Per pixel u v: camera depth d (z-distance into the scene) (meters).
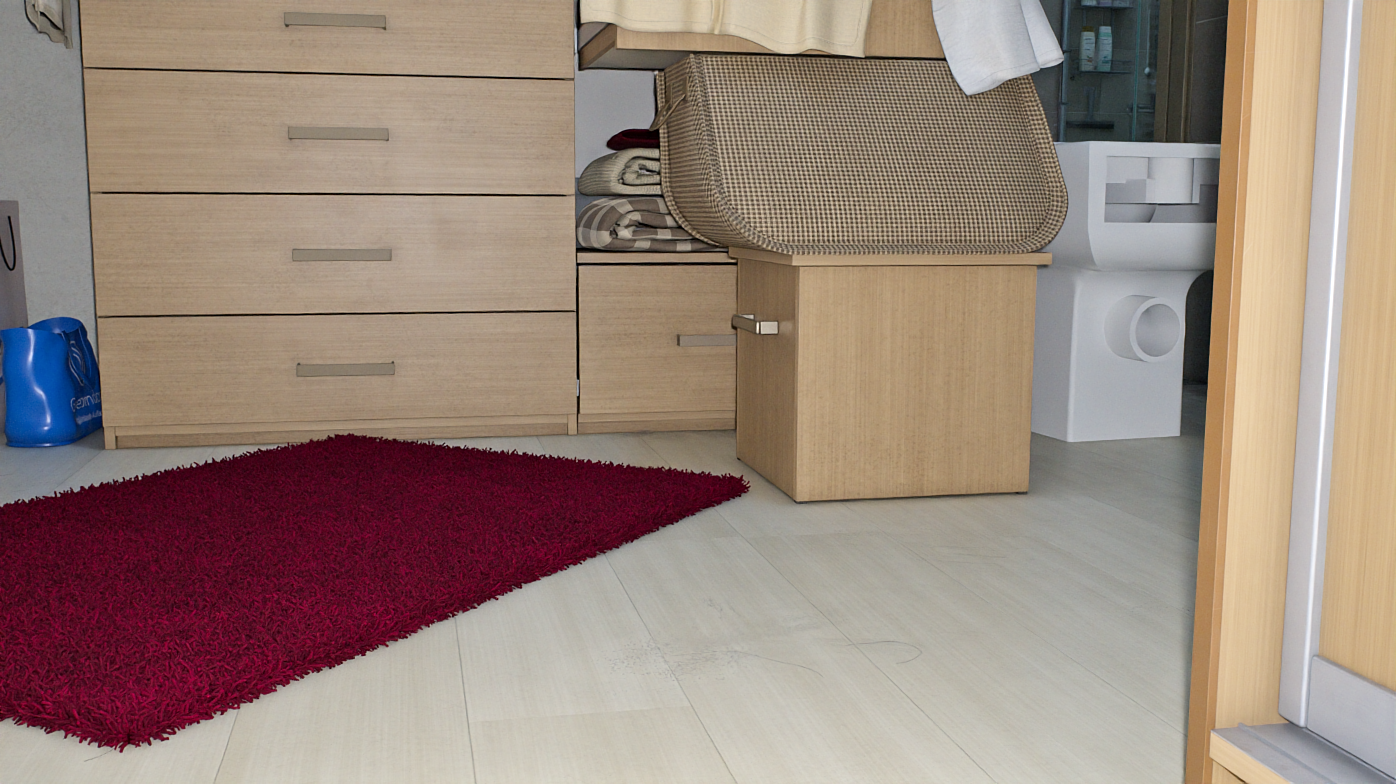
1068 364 2.497
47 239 2.830
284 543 1.624
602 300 2.514
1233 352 0.849
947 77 2.084
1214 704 0.880
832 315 1.938
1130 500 2.000
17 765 1.032
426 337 2.455
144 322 2.348
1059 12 6.351
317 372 2.390
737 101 1.989
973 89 2.064
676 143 2.134
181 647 1.251
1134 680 1.232
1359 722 0.815
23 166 2.802
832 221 1.905
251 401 2.404
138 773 1.019
